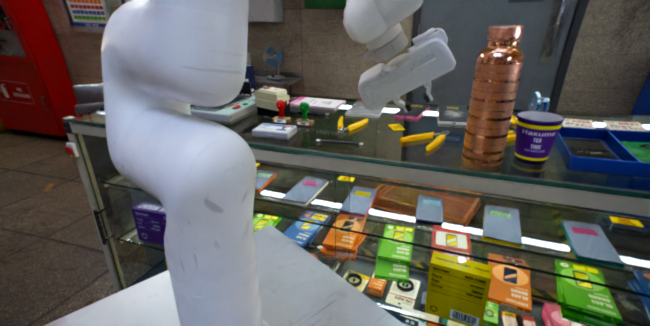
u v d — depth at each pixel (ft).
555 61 7.358
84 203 8.574
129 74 1.204
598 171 2.240
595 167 2.237
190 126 1.154
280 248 2.298
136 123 1.270
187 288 1.282
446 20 7.748
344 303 1.876
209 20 1.020
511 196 2.260
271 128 2.985
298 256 2.223
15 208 8.452
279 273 2.088
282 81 8.960
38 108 12.135
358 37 2.127
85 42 11.570
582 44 7.116
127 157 1.240
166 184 1.101
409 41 8.140
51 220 7.942
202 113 3.307
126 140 1.253
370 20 2.071
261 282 2.026
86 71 12.028
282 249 2.289
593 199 2.109
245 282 1.354
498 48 2.121
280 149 2.751
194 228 1.159
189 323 1.356
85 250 6.947
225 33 1.054
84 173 3.690
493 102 2.196
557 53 7.300
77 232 7.498
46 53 11.633
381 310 1.833
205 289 1.275
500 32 2.087
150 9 1.042
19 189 9.295
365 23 2.077
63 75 12.113
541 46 7.345
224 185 1.130
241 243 1.285
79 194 8.984
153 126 1.210
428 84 2.583
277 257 2.218
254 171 1.243
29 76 11.683
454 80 8.122
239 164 1.152
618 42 6.954
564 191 2.144
